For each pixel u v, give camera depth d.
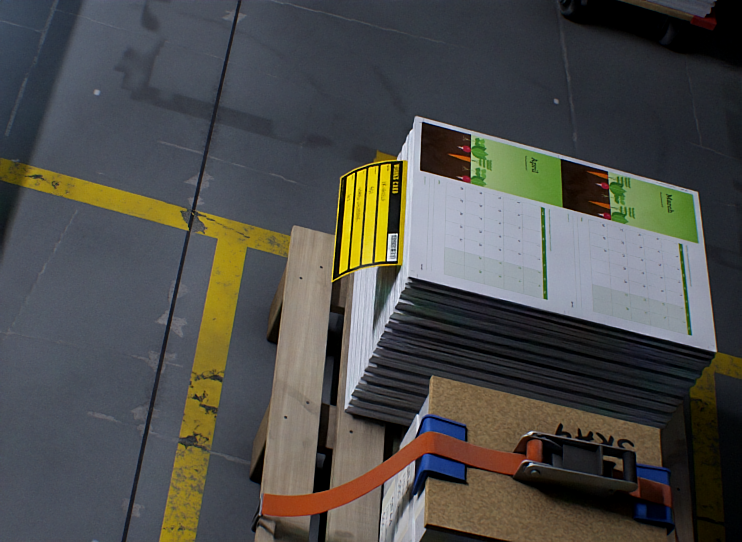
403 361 2.378
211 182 2.899
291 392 2.466
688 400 2.898
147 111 2.967
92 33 3.059
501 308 2.292
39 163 2.808
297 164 2.992
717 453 2.836
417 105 3.196
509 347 2.348
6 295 2.604
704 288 2.409
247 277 2.780
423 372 2.399
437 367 2.387
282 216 2.896
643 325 2.321
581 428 2.266
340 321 2.778
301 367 2.503
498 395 2.260
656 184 2.530
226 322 2.703
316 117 3.088
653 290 2.374
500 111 3.258
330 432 2.463
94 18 3.087
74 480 2.421
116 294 2.673
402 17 3.361
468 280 2.276
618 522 2.177
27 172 2.786
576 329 2.309
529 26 3.470
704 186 3.298
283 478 2.361
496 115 3.247
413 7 3.394
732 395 2.939
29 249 2.679
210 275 2.759
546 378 2.390
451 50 3.338
